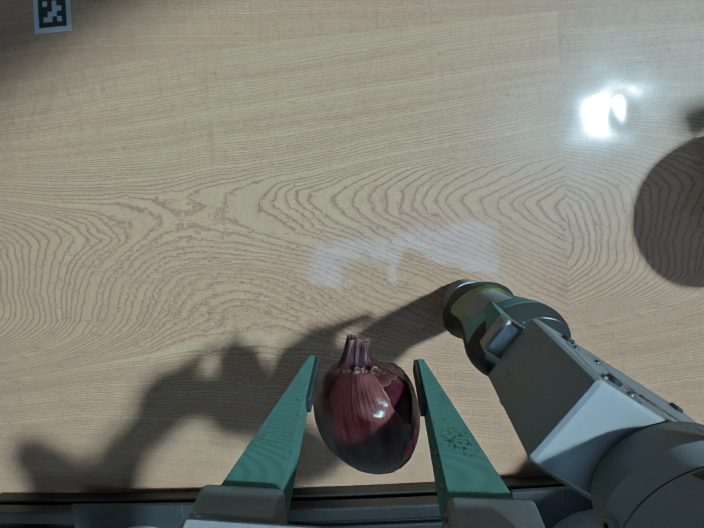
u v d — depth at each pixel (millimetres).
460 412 455
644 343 433
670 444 120
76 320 471
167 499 473
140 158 444
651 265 423
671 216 416
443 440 136
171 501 473
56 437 491
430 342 448
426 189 429
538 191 422
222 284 454
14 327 477
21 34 436
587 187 418
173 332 465
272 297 453
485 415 453
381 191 432
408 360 451
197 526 94
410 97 419
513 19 403
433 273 438
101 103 439
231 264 451
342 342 454
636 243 421
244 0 417
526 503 109
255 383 466
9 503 488
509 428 453
